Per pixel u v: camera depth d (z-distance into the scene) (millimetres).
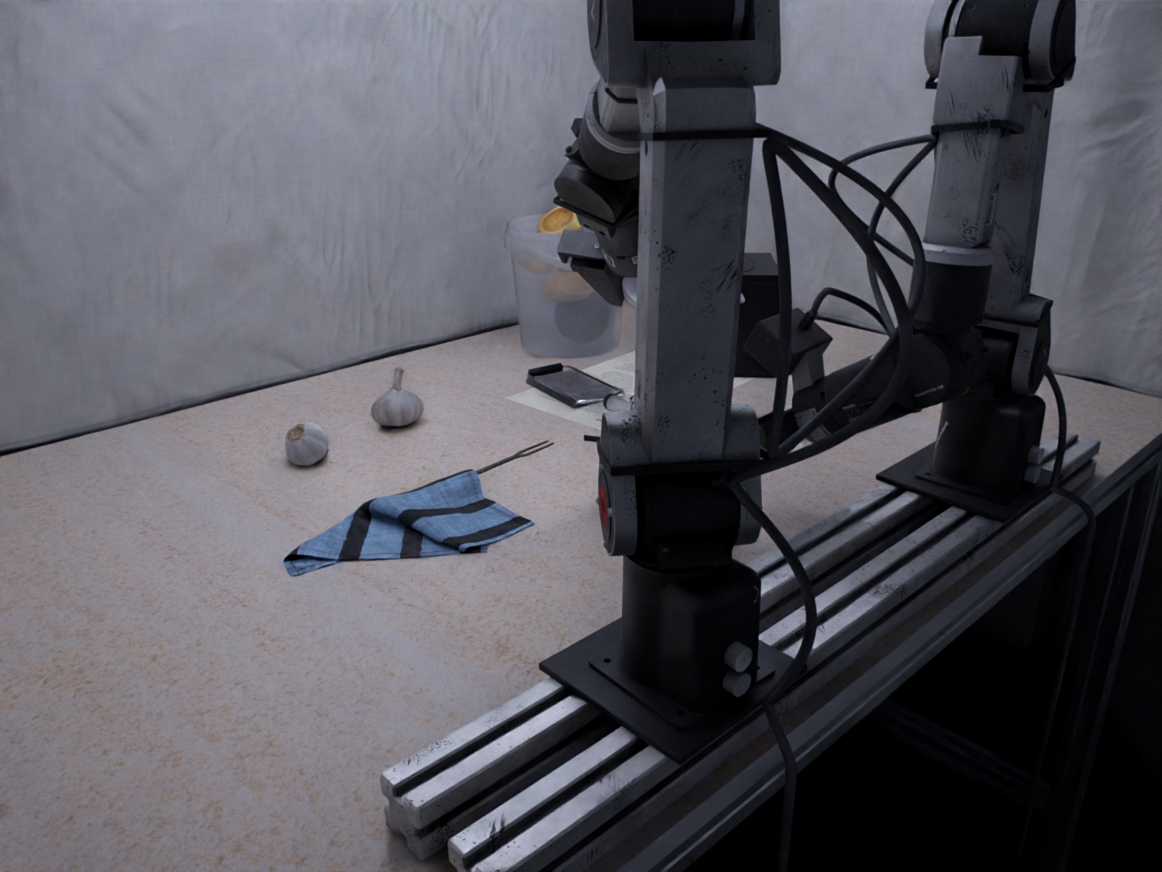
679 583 560
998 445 837
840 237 1525
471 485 957
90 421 1145
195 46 1116
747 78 462
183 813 565
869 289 1504
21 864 528
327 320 1333
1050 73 653
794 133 1521
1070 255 1254
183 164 1143
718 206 475
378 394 1258
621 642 616
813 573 759
